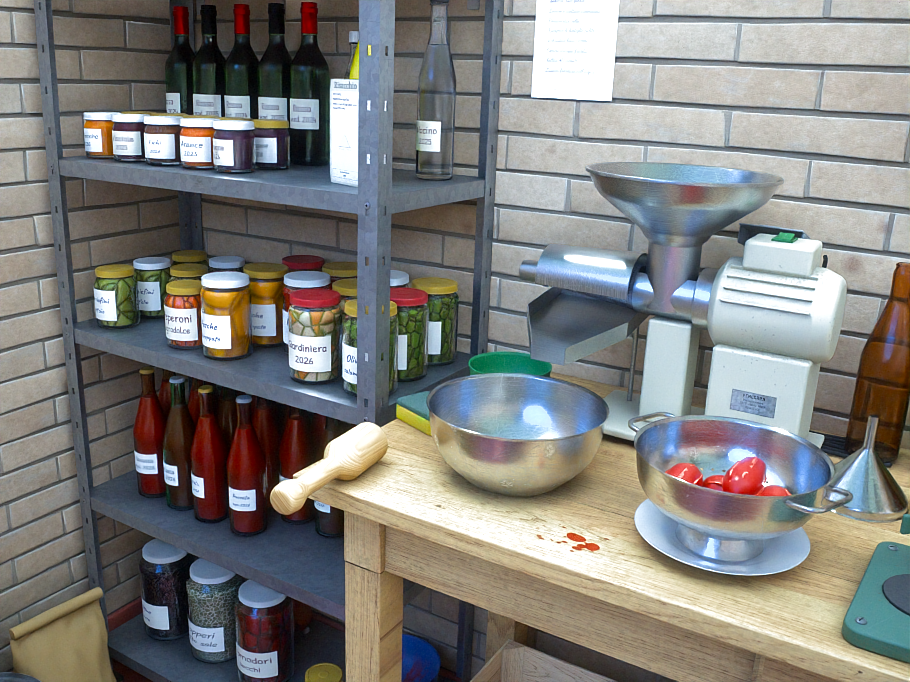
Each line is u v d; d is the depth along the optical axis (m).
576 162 1.463
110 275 1.697
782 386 1.138
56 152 1.622
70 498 1.881
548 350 1.217
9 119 1.607
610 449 1.246
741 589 0.904
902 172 1.205
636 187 1.113
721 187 1.077
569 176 1.481
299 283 1.551
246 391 1.495
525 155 1.509
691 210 1.107
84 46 1.713
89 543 1.875
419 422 1.282
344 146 1.350
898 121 1.194
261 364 1.554
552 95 1.456
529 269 1.346
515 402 1.245
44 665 1.710
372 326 1.311
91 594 1.809
